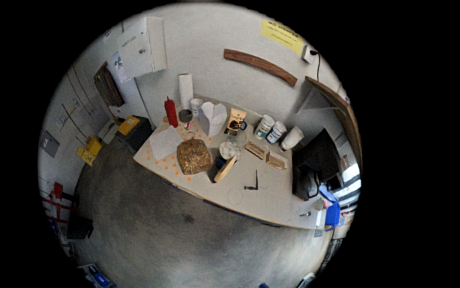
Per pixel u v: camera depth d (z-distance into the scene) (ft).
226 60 0.933
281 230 3.016
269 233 3.070
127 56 0.663
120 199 3.717
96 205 3.266
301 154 1.202
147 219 3.455
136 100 2.718
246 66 0.889
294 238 2.520
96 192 3.644
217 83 1.459
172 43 0.732
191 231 3.351
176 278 2.067
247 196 1.237
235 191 1.273
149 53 0.720
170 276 2.102
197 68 1.267
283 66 0.486
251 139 1.697
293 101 0.892
